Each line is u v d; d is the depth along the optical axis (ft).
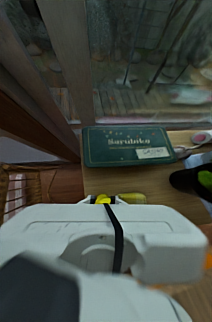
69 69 0.443
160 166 0.824
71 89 0.544
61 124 1.026
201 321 0.524
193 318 0.525
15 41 0.393
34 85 0.581
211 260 0.696
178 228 0.309
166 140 0.705
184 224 0.319
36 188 1.616
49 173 2.827
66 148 1.464
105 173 0.753
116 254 0.242
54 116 0.885
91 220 0.335
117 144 0.650
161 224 0.337
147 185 0.755
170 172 0.814
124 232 0.268
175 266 0.235
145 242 0.237
